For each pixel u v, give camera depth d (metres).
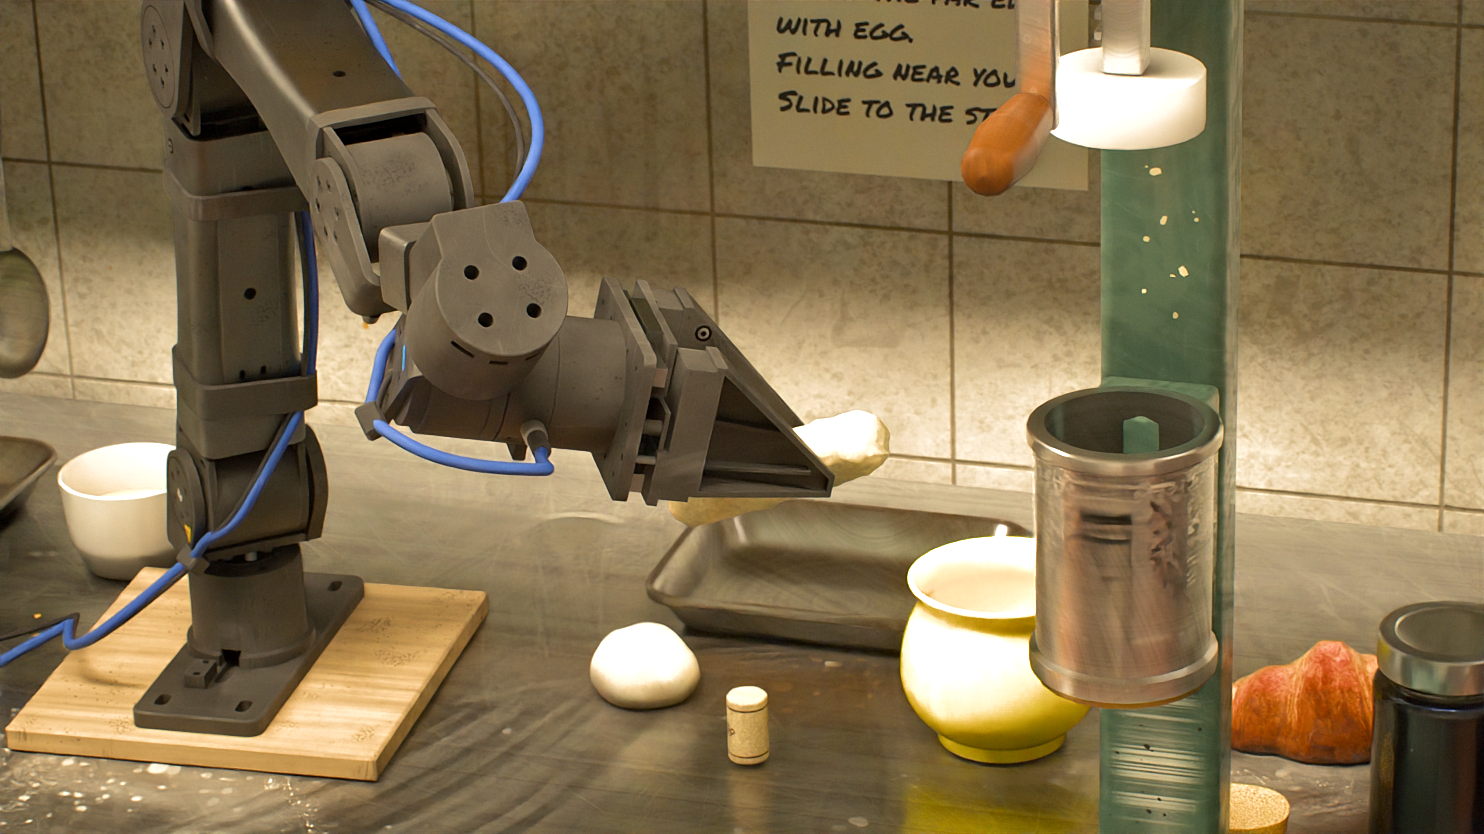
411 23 2.004
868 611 2.333
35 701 2.227
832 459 1.889
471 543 2.443
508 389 1.799
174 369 2.174
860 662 2.275
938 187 2.436
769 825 2.102
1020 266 2.439
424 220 1.850
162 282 2.631
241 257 2.112
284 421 2.163
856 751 2.176
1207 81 1.800
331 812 2.130
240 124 2.116
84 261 2.644
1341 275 2.377
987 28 2.381
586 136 2.496
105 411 2.658
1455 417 2.389
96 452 2.440
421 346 1.782
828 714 2.217
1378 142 2.339
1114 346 1.863
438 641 2.282
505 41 2.488
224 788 2.159
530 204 2.526
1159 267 1.841
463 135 2.522
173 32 2.033
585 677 2.269
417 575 2.402
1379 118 2.333
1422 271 2.361
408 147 1.855
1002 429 2.484
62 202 2.632
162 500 2.380
